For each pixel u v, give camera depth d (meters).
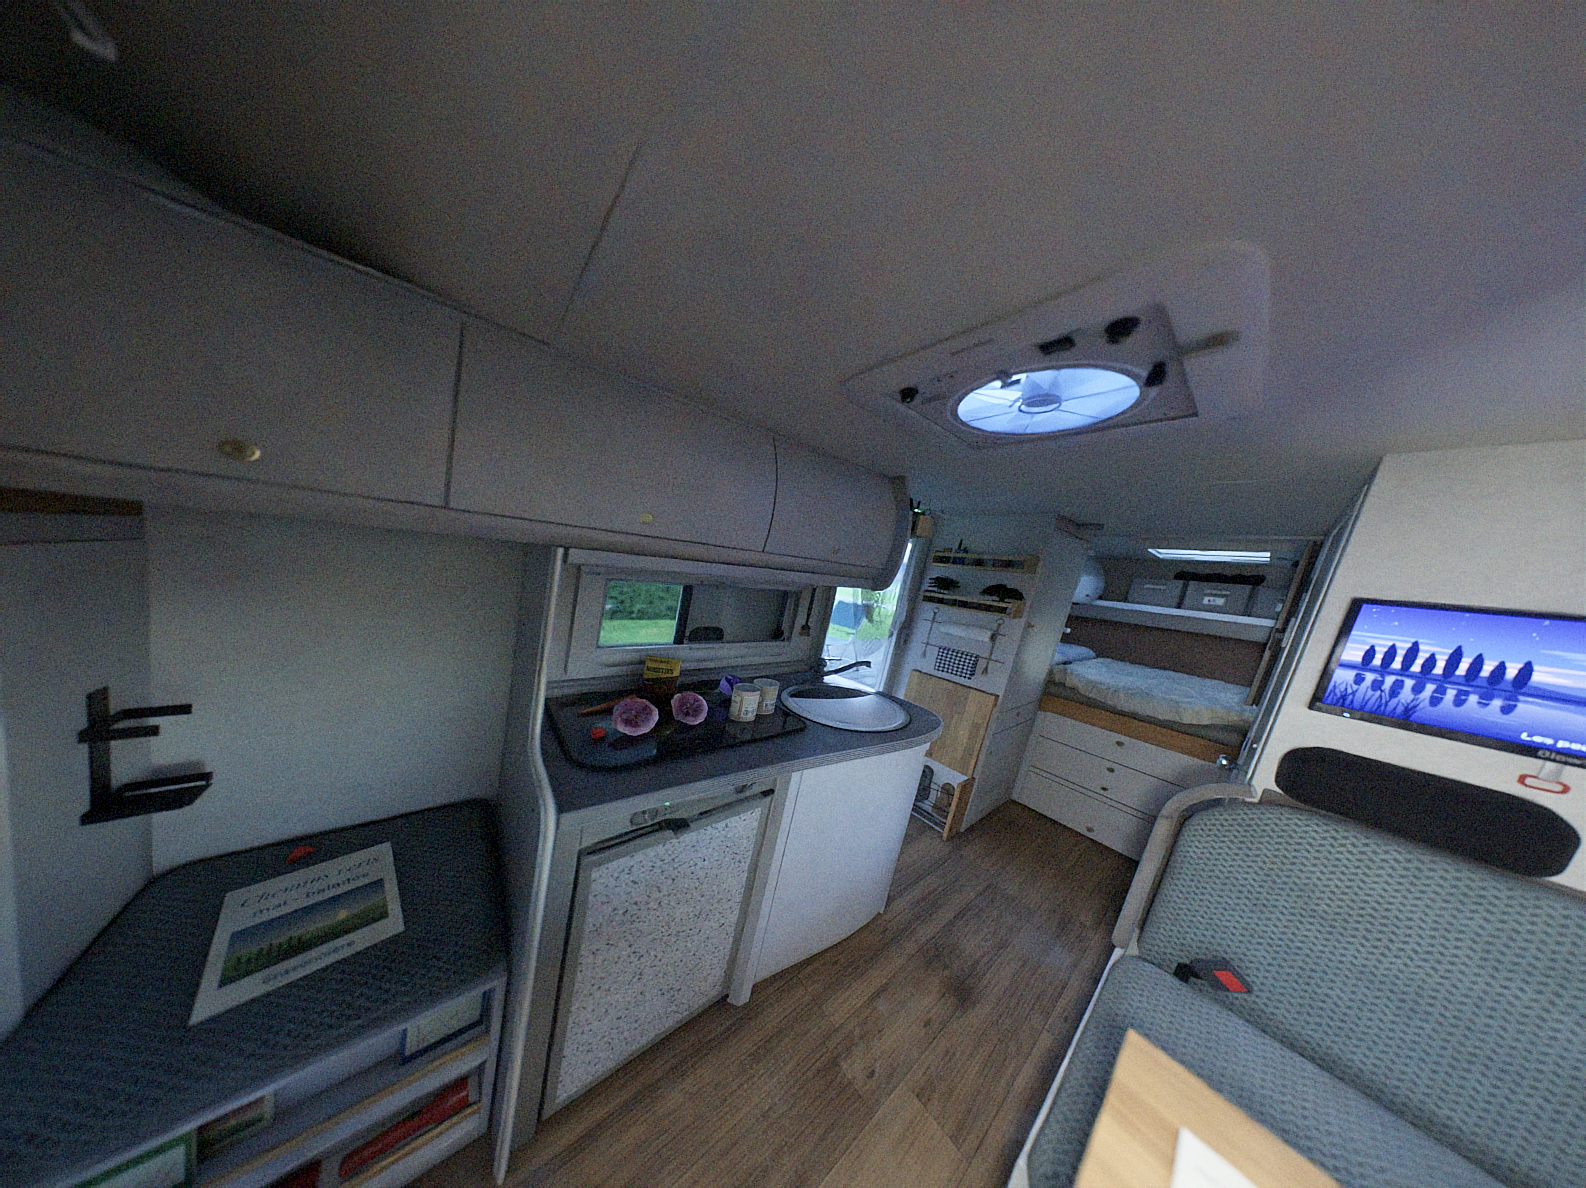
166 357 0.436
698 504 0.854
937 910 1.347
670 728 0.940
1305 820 0.716
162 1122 0.468
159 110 0.474
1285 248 0.358
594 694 1.096
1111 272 0.405
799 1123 0.792
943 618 1.935
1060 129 0.287
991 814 1.959
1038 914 1.380
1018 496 1.398
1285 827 0.724
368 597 0.842
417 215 0.452
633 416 0.761
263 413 0.482
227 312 0.460
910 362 0.606
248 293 0.472
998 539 1.763
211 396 0.458
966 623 1.846
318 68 0.331
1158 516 1.451
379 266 0.586
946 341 0.547
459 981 0.640
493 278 0.533
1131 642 2.868
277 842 0.845
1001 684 1.708
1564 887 0.585
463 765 1.022
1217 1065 0.608
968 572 1.857
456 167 0.378
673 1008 0.878
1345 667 0.717
